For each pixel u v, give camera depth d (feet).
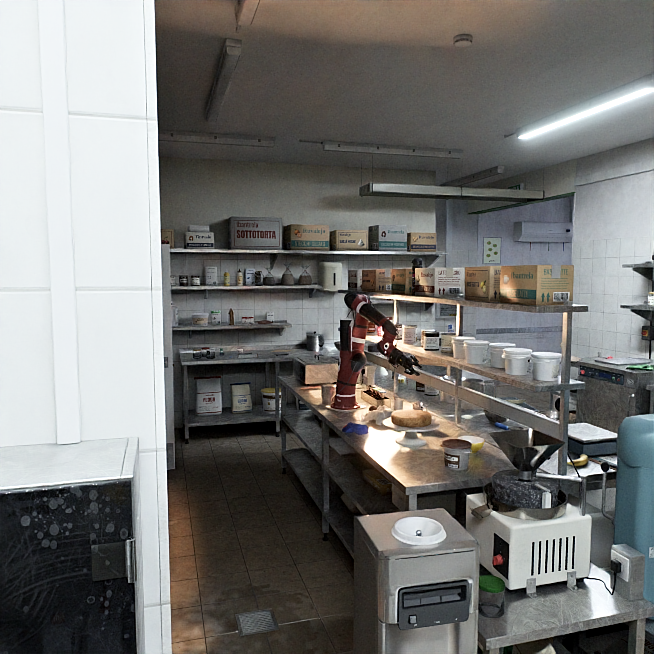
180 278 21.682
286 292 23.497
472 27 10.404
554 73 12.787
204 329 21.759
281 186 23.108
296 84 13.511
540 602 6.995
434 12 9.808
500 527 7.266
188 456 19.175
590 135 18.489
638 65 12.302
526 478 7.607
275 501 15.362
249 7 8.995
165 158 21.804
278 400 21.384
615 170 20.149
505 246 30.746
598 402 17.793
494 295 9.678
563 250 31.274
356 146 19.459
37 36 2.119
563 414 8.605
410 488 8.309
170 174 21.903
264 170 22.867
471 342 10.433
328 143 19.172
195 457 19.071
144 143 2.252
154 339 2.326
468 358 10.522
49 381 2.231
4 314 2.168
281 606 10.498
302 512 14.650
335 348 23.844
